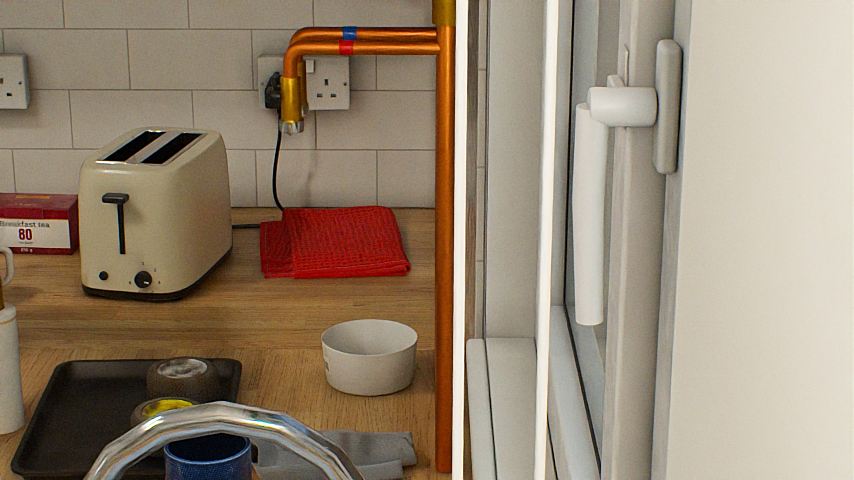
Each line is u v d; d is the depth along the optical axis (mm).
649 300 924
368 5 2607
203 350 2131
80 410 1950
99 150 2343
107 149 2348
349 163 2691
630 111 844
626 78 886
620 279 922
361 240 2493
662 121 844
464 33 361
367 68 2640
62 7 2607
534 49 1574
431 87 2650
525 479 1368
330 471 1136
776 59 266
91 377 2040
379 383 1987
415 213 2691
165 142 2381
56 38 2624
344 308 2277
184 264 2294
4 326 1852
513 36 1570
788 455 257
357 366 1977
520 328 1667
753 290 285
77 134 2675
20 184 2702
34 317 2241
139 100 2657
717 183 321
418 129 2673
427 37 1715
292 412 1950
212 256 2389
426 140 2679
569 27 1507
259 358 2106
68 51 2630
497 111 1594
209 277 2395
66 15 2612
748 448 289
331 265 2407
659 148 849
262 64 2600
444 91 1658
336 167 2693
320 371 2067
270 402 1977
